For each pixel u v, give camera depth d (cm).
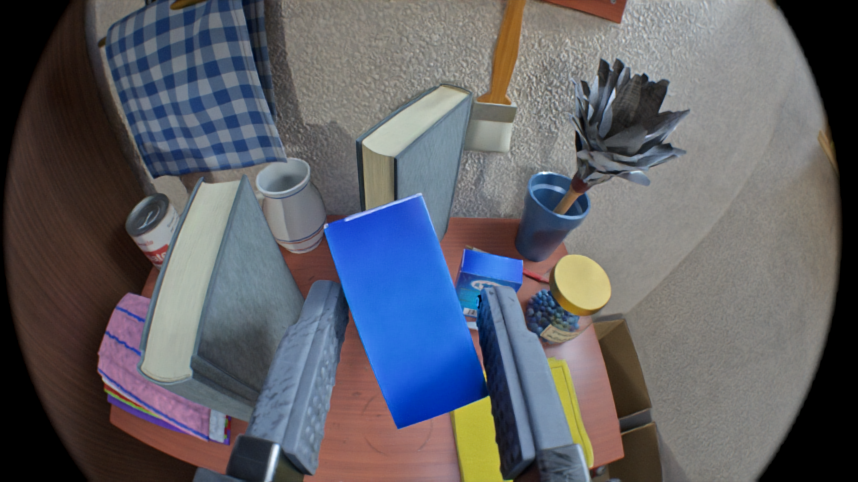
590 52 30.0
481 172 44.3
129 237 36.7
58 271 19.8
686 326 63.3
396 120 25.6
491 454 25.7
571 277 30.3
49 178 17.5
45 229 17.2
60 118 17.6
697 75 29.7
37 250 15.3
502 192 47.5
